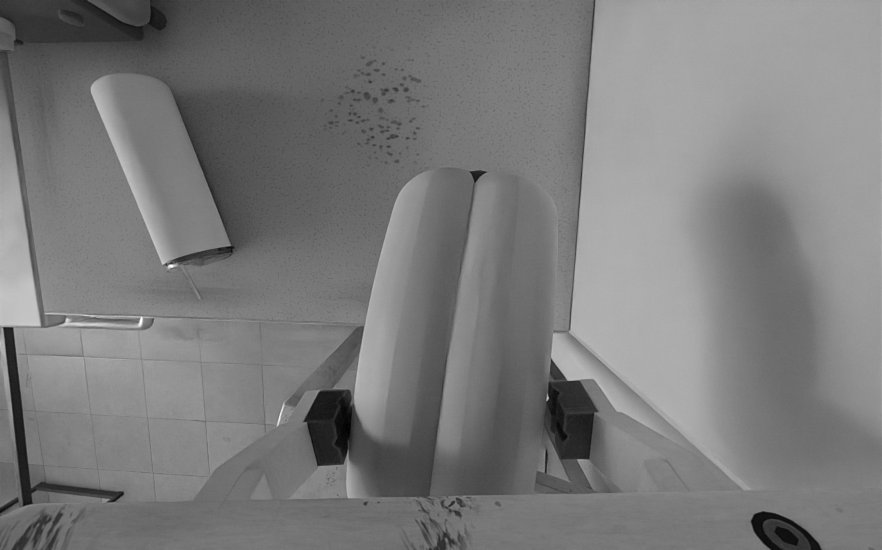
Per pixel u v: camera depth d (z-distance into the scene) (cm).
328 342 130.1
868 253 9.4
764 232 12.5
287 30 30.6
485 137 30.7
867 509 5.9
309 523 6.4
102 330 136.0
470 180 11.6
